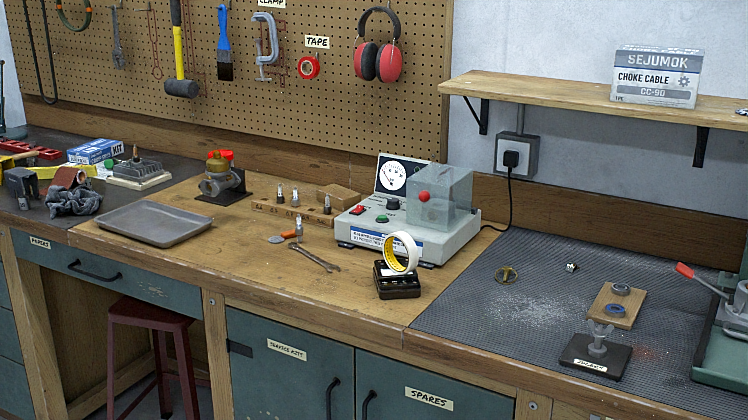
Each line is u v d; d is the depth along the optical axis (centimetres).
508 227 187.7
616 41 168.0
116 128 260.0
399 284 156.1
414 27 186.4
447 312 151.8
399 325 146.8
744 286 141.5
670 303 155.4
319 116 210.7
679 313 151.6
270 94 217.1
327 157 217.0
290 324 164.5
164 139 249.5
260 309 167.9
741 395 125.7
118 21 238.8
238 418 184.9
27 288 218.3
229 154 219.4
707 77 160.9
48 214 200.3
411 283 156.5
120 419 228.6
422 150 197.2
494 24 181.2
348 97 203.6
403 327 146.1
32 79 271.2
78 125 270.0
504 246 182.0
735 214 167.5
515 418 141.4
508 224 194.1
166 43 231.3
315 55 204.5
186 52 228.3
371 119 202.2
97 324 254.7
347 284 162.9
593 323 133.8
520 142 181.7
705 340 133.3
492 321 148.3
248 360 175.5
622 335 143.7
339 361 160.2
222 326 176.2
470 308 153.3
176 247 180.7
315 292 159.5
